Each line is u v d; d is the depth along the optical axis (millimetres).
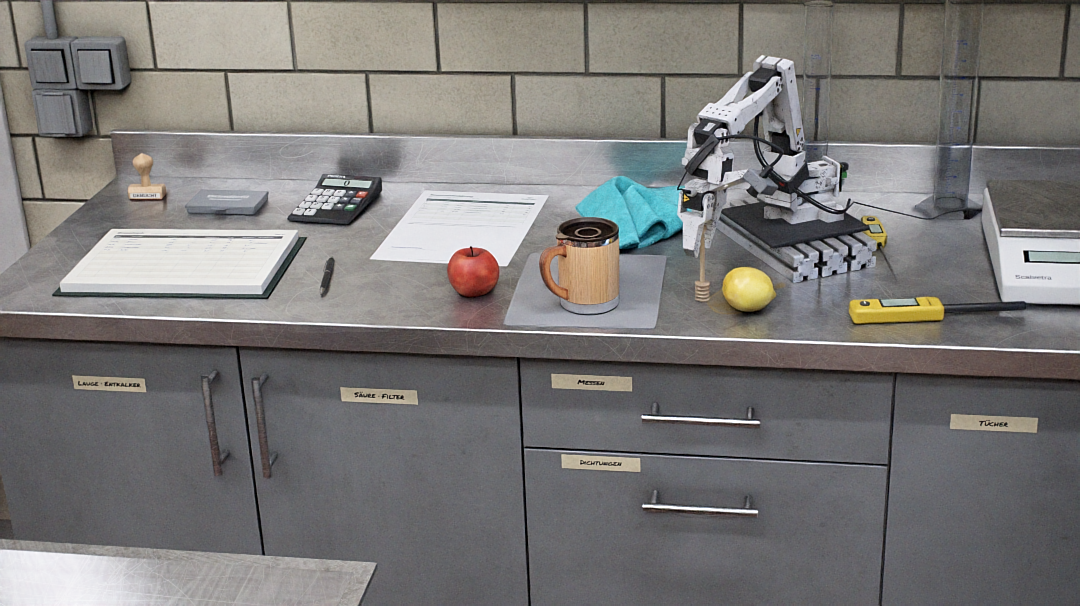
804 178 2238
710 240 2130
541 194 2562
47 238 2463
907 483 2115
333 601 991
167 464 2301
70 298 2243
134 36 2636
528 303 2163
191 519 2335
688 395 2115
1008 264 2118
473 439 2198
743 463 2144
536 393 2151
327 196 2541
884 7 2414
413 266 2304
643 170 2563
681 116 2538
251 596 1000
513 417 2173
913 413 2071
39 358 2261
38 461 2337
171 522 2343
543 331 2085
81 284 2250
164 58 2644
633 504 2199
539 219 2459
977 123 2466
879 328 2055
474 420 2185
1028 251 2132
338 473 2258
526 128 2590
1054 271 2101
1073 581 2135
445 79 2578
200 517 2331
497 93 2573
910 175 2493
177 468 2301
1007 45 2407
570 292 2114
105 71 2621
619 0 2484
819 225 2268
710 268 2257
